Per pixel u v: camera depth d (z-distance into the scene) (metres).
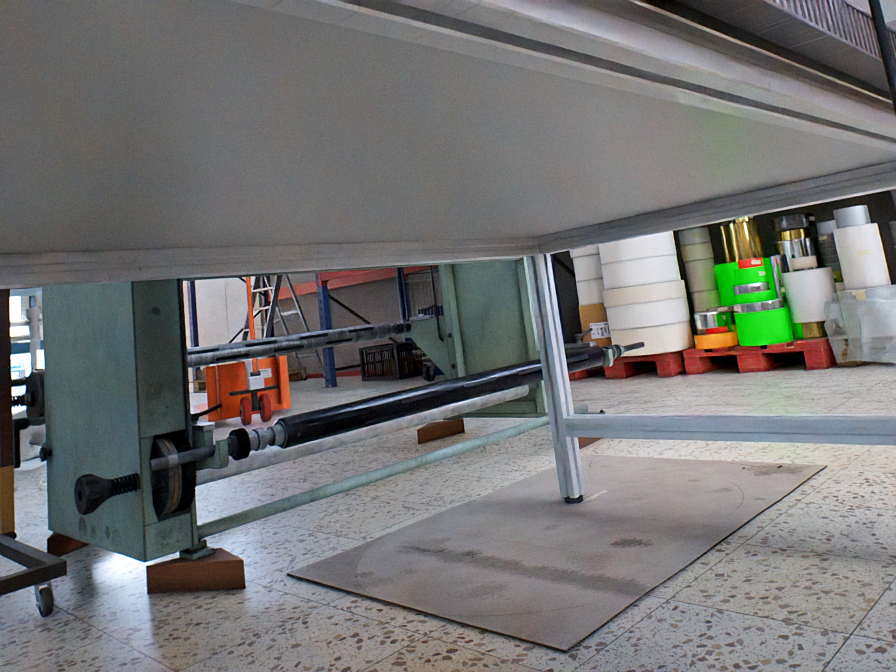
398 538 1.808
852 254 3.749
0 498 1.964
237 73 0.493
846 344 3.750
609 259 4.522
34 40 0.403
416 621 1.316
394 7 0.317
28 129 0.551
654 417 1.767
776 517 1.615
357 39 0.462
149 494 1.621
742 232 4.681
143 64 0.457
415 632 1.270
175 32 0.417
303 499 1.893
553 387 1.982
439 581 1.477
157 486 1.638
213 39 0.433
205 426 1.691
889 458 1.963
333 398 5.756
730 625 1.143
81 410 1.884
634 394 3.791
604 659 1.089
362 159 0.798
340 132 0.676
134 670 1.266
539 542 1.640
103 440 1.773
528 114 0.701
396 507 2.139
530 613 1.267
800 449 2.188
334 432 1.863
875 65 0.624
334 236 1.430
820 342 3.791
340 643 1.266
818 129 0.707
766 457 2.147
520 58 0.388
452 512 1.975
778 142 1.040
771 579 1.294
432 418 2.528
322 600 1.479
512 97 0.637
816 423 1.501
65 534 1.930
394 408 2.000
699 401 3.300
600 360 2.716
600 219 1.785
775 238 5.244
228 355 2.834
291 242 1.434
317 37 0.450
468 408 2.656
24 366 13.798
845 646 1.035
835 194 1.494
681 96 0.512
